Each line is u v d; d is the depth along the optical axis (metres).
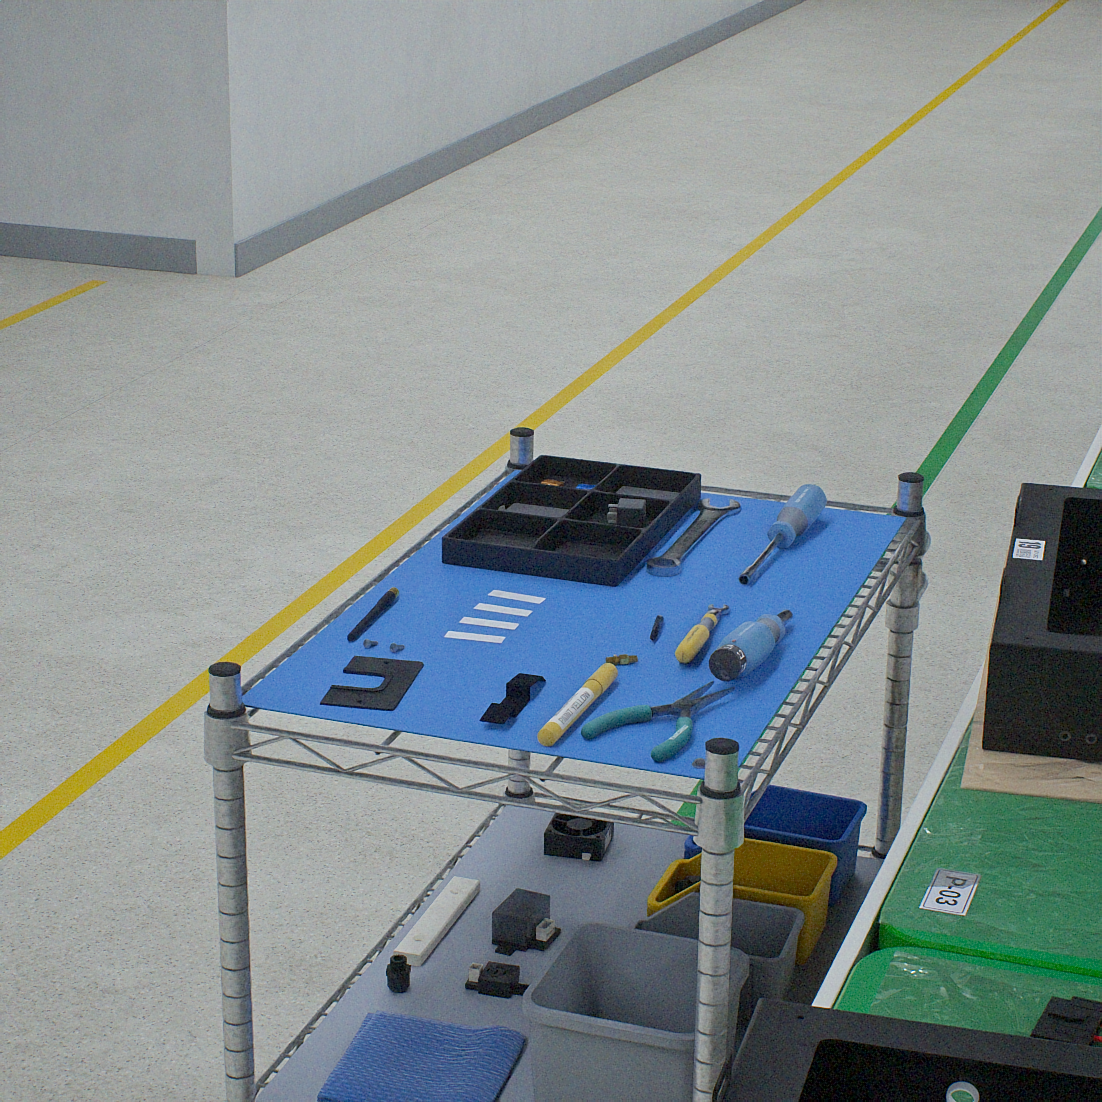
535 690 1.979
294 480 5.340
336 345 6.389
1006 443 5.654
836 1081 1.527
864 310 6.799
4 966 3.348
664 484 2.444
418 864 3.649
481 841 2.545
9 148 7.191
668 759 1.858
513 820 2.591
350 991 2.255
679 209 8.020
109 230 7.165
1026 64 11.058
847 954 1.798
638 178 8.492
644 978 2.107
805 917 2.287
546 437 5.655
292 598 4.672
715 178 8.509
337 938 3.435
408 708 1.942
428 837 3.733
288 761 1.914
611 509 2.335
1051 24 12.320
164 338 6.437
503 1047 2.147
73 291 6.901
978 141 9.241
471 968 2.260
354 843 3.711
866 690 4.286
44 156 7.160
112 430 5.669
